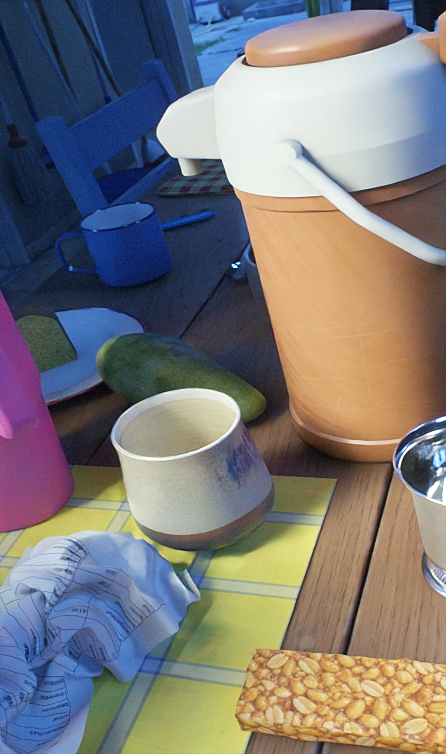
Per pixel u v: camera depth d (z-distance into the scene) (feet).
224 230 3.114
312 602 1.422
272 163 1.327
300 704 1.195
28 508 1.715
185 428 1.658
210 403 1.589
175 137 1.551
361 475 1.695
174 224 3.223
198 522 1.476
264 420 1.941
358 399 1.609
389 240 1.319
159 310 2.597
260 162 1.342
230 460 1.451
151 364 1.940
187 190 3.571
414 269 1.436
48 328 2.294
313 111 1.253
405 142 1.281
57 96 10.682
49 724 1.298
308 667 1.250
